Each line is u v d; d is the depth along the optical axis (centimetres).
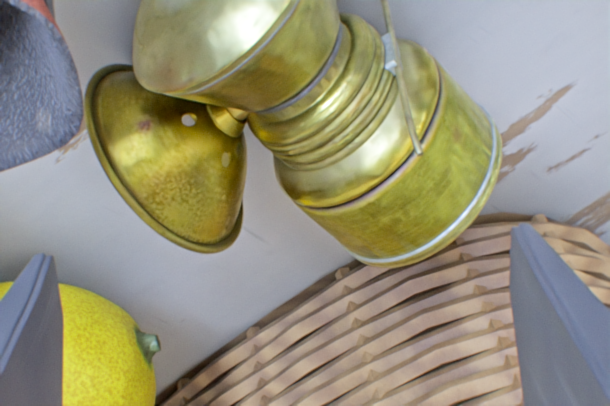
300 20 24.0
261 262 37.9
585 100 34.8
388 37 27.1
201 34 23.8
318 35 24.9
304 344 38.1
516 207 38.3
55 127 18.6
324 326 38.2
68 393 32.0
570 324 14.5
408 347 35.4
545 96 34.3
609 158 37.2
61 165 32.6
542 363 15.7
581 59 33.3
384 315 36.7
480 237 37.4
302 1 23.8
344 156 26.8
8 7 19.4
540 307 15.6
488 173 28.3
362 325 36.8
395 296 36.7
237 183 28.5
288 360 38.5
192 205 27.5
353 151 26.8
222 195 28.1
